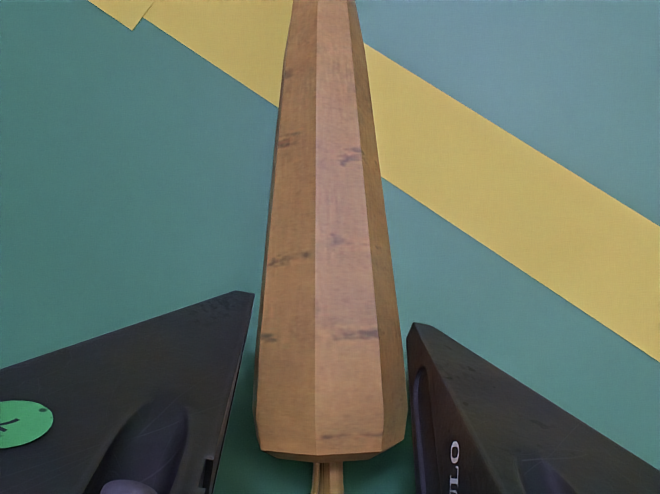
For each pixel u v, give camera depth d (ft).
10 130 0.470
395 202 0.424
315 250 0.331
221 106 0.451
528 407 0.269
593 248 0.402
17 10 0.485
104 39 0.471
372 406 0.312
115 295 0.439
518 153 0.417
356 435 0.309
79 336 0.438
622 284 0.396
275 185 0.359
